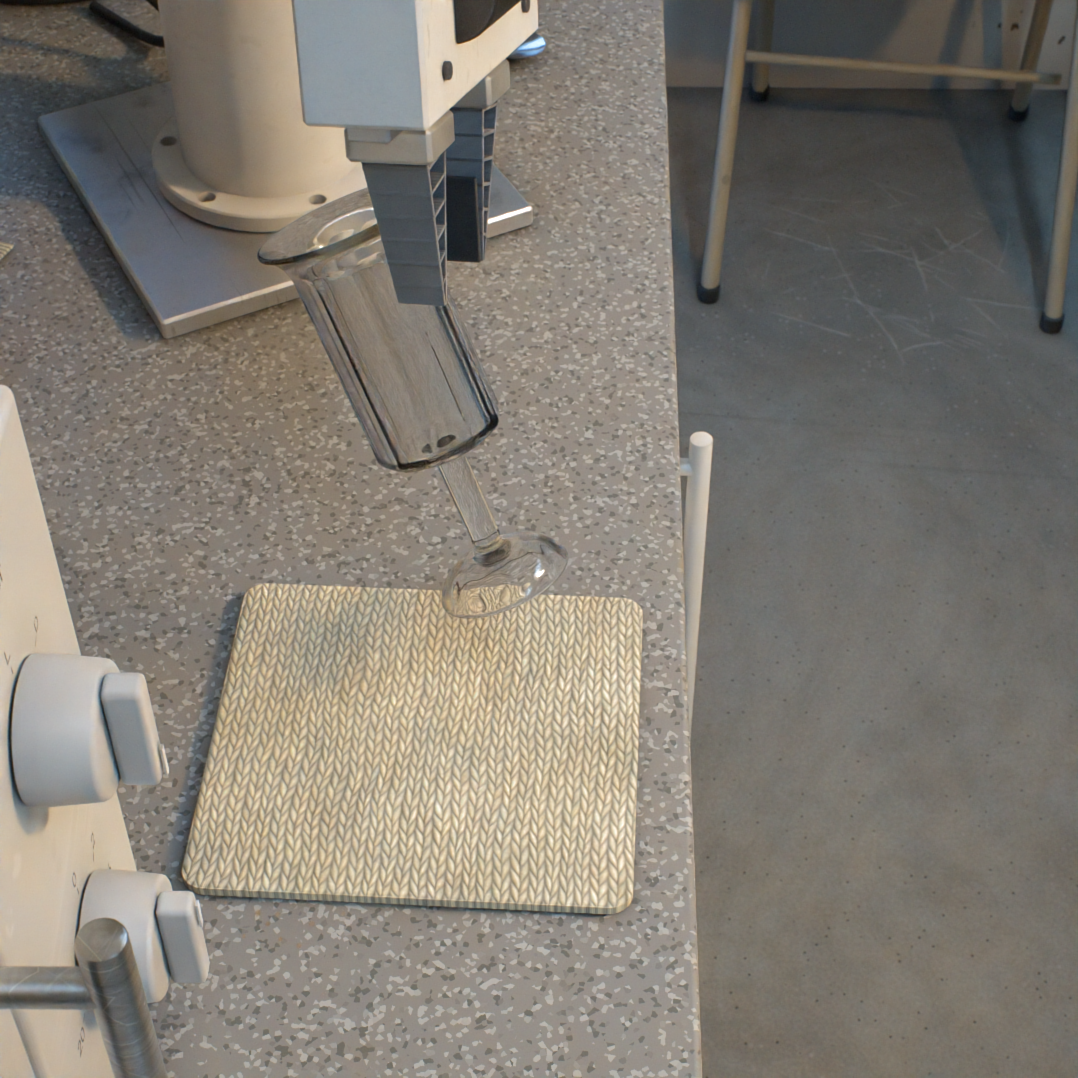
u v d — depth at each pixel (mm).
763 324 2372
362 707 769
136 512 853
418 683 778
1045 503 2154
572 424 891
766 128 2665
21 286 964
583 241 986
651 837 731
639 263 974
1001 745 1918
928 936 1766
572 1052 668
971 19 2654
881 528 2128
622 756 751
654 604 813
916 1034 1697
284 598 810
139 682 505
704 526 1063
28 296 958
